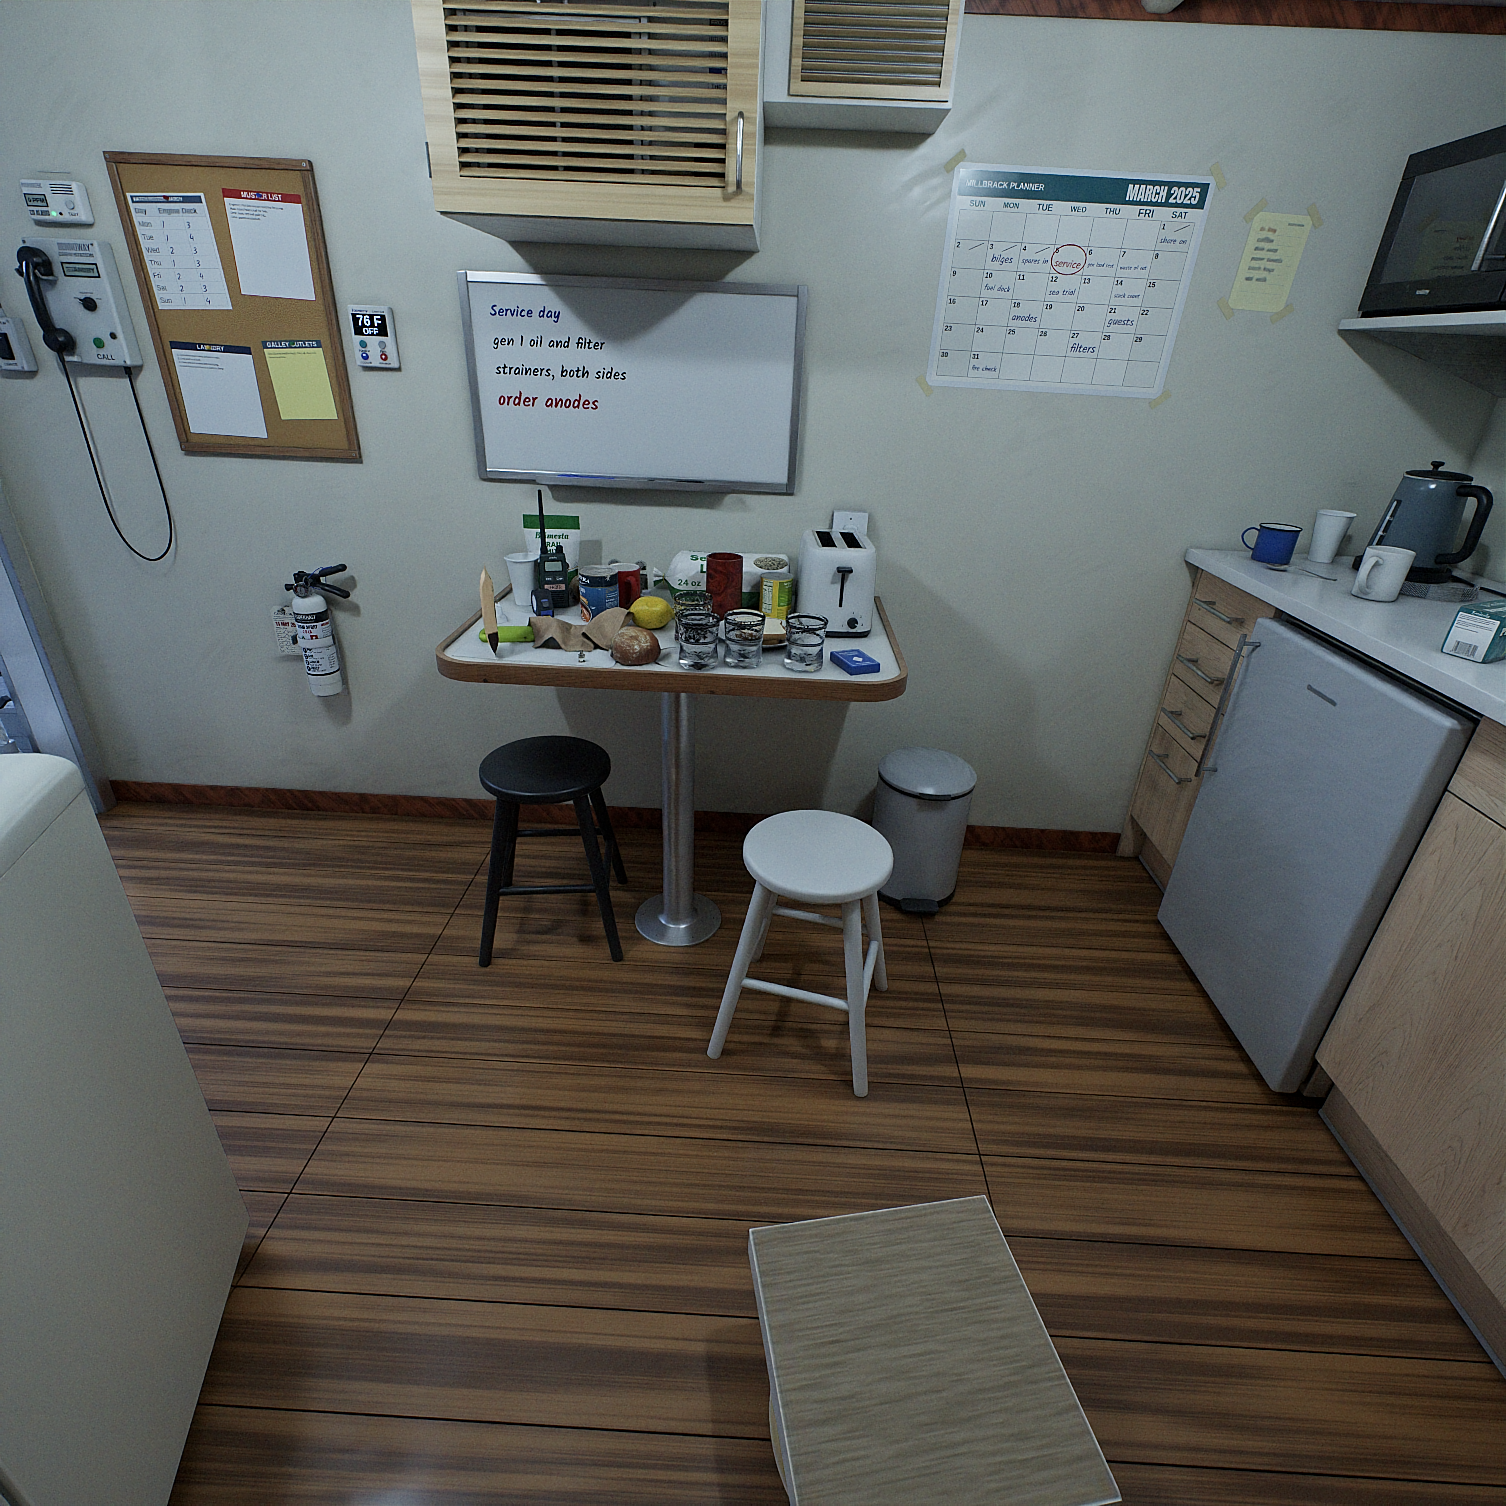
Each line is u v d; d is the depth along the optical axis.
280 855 2.213
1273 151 1.633
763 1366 1.148
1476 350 1.739
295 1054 1.608
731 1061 1.637
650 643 1.576
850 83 1.458
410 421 1.923
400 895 2.077
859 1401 0.933
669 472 1.942
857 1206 1.369
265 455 1.970
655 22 1.381
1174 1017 1.798
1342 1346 1.203
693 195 1.368
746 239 1.553
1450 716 1.230
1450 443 1.865
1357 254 1.706
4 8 1.601
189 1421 1.037
